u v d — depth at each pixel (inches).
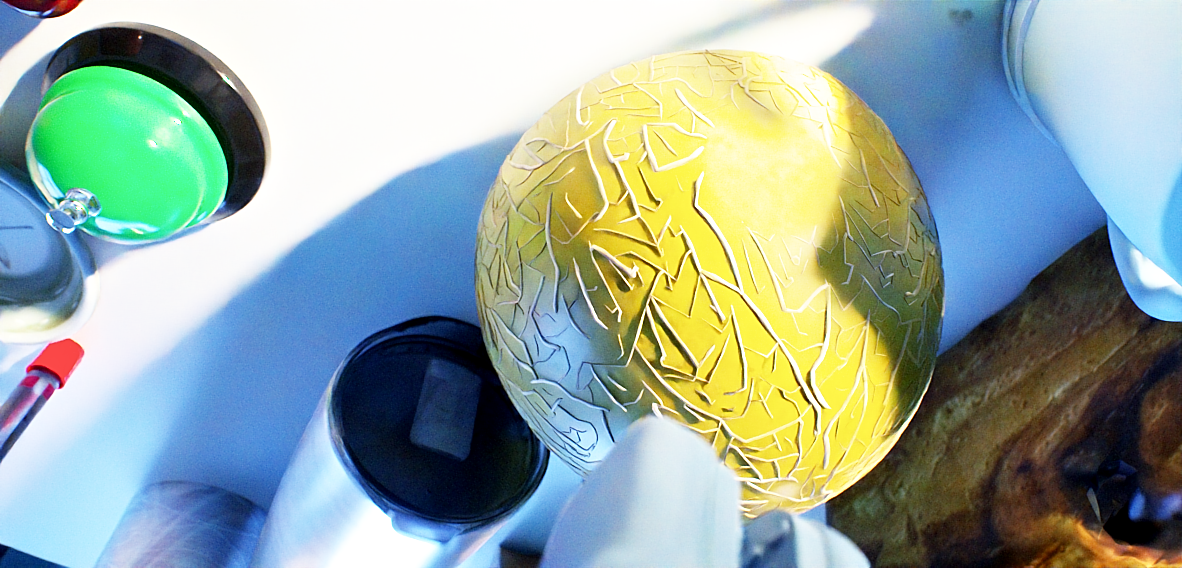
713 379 6.49
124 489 14.34
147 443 13.38
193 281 10.88
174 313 11.28
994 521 9.46
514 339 7.58
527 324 7.35
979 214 10.54
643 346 6.58
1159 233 5.41
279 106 9.10
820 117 7.35
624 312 6.61
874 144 7.56
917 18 8.63
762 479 6.96
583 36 8.67
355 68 8.82
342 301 11.23
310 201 10.03
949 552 9.71
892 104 9.36
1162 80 5.35
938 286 7.72
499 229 7.90
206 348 11.80
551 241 7.12
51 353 11.20
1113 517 8.30
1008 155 9.90
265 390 12.49
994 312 11.83
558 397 7.25
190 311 11.27
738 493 2.48
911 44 8.84
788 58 8.30
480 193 10.05
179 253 10.53
